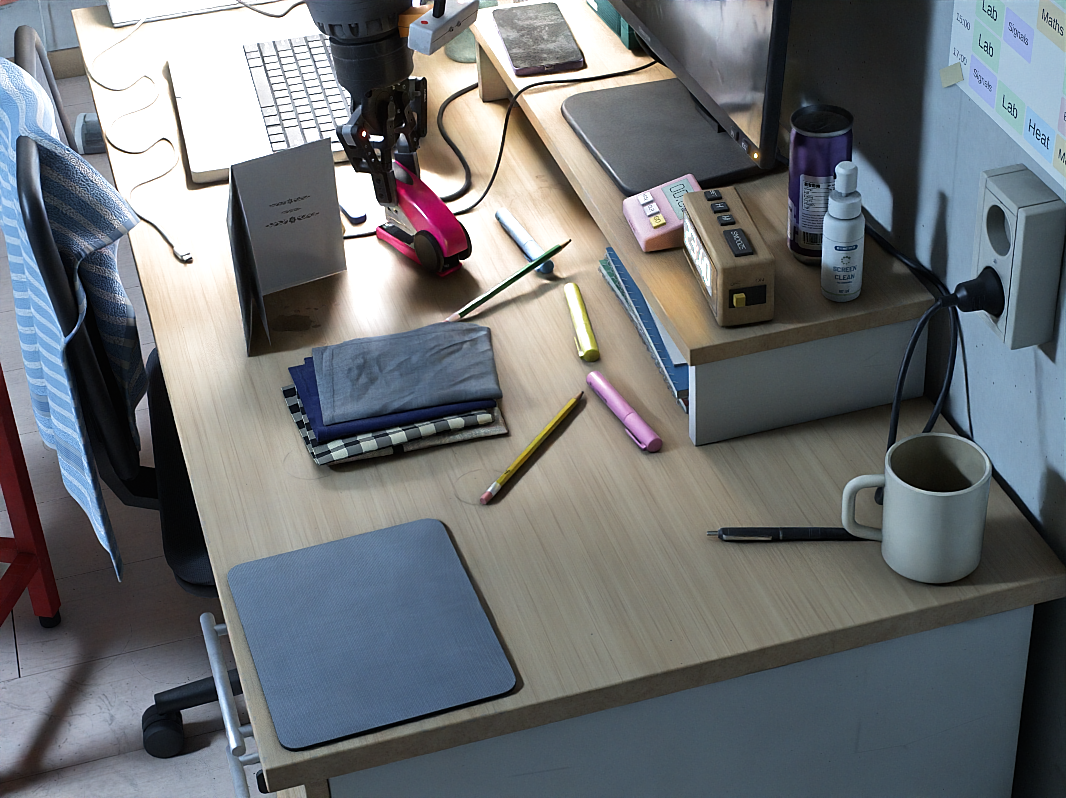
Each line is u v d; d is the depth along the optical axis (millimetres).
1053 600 1615
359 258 1989
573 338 1850
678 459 1690
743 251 1632
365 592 1564
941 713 1608
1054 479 1568
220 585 1587
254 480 1698
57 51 4014
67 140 2205
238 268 1832
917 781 1647
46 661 2610
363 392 1766
